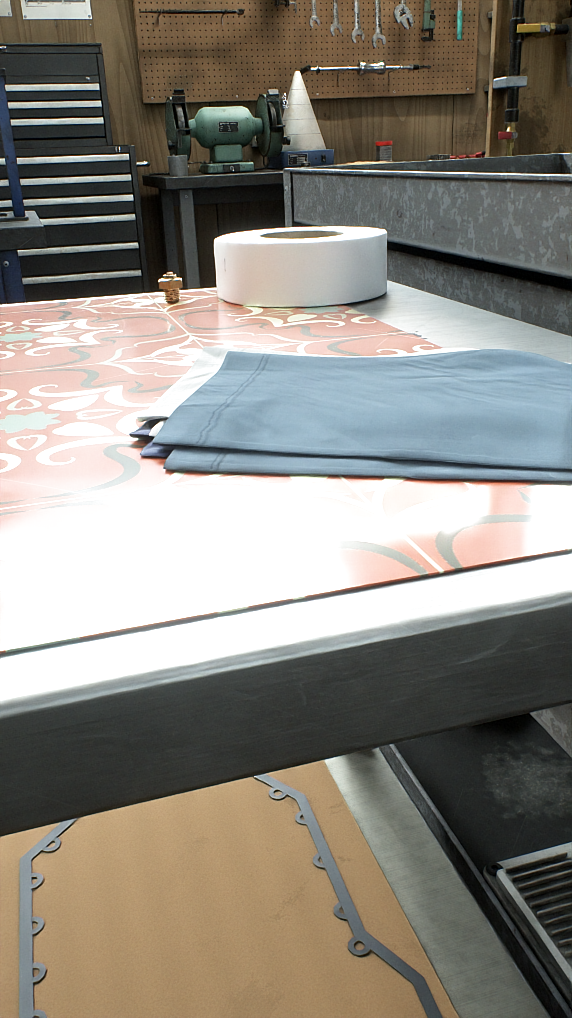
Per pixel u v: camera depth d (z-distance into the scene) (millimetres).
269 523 320
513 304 806
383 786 1014
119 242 3617
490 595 265
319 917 842
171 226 4009
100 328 697
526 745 1331
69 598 271
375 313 718
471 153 4418
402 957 798
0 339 670
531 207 709
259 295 756
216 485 358
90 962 807
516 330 630
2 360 599
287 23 3934
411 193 915
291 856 915
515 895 1025
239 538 308
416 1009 751
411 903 858
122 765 238
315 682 247
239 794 1005
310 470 364
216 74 3922
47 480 372
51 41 3718
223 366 494
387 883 877
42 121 3467
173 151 3618
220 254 780
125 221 3592
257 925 836
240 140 3640
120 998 772
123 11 3756
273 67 3981
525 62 2207
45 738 228
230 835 946
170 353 600
